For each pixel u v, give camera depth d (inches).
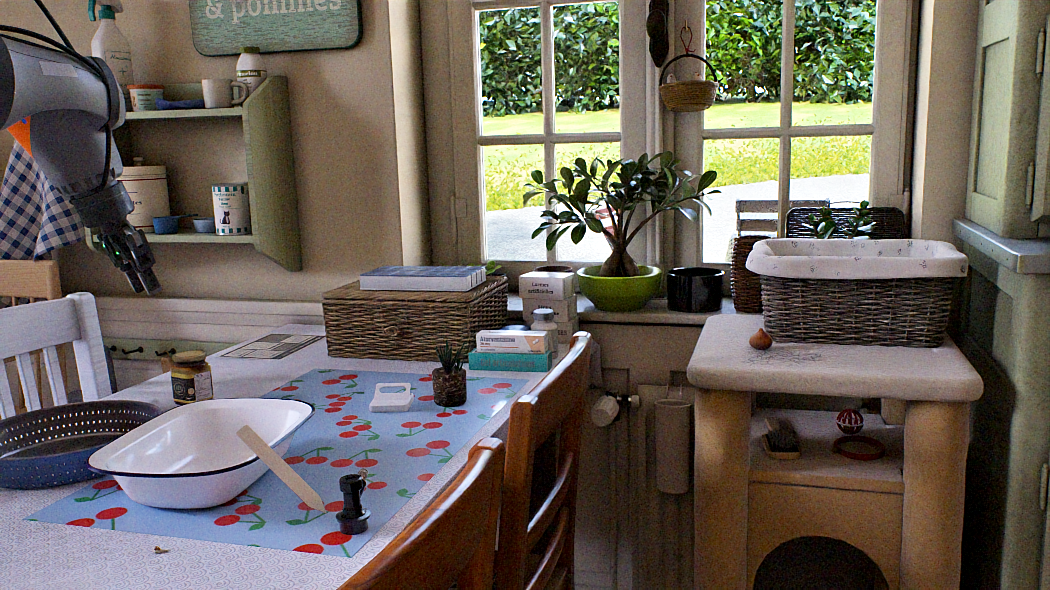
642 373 71.92
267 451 39.37
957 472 49.96
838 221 70.42
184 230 79.95
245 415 47.37
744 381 51.54
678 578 72.72
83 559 35.41
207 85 73.32
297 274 80.37
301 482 39.17
